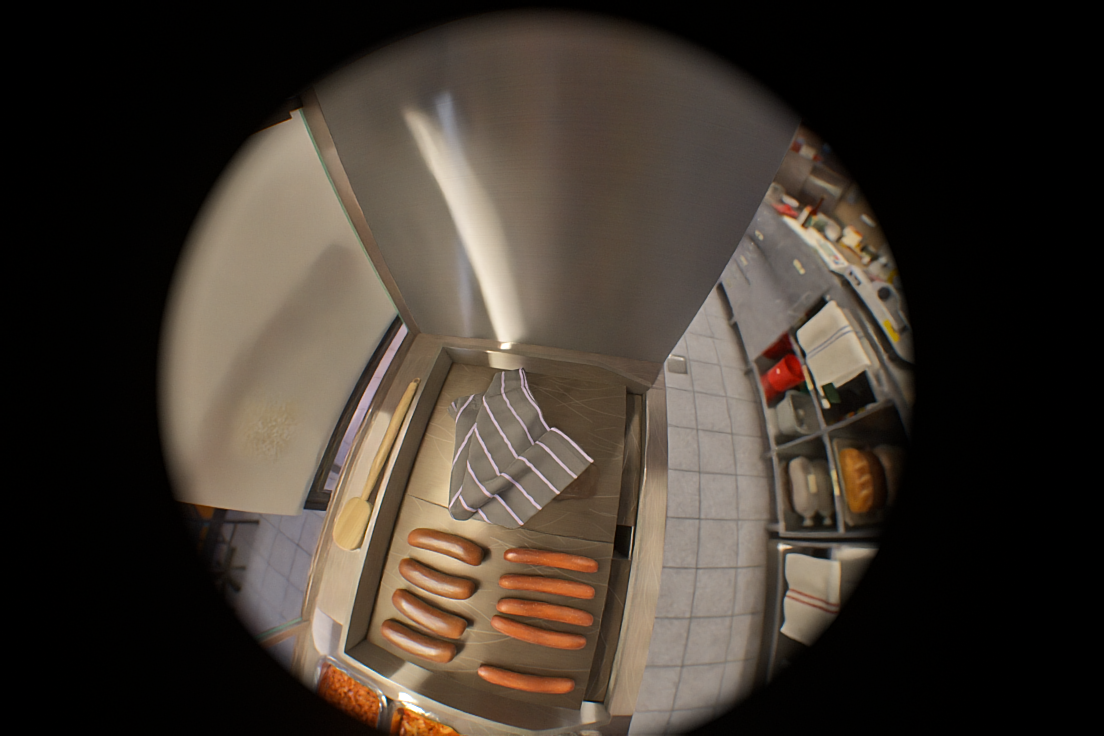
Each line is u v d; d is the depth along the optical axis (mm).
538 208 272
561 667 240
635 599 294
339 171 229
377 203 281
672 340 434
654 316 394
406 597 279
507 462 390
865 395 770
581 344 512
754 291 1287
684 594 868
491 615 286
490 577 317
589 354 524
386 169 234
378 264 395
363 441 464
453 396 479
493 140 201
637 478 406
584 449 413
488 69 134
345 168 226
